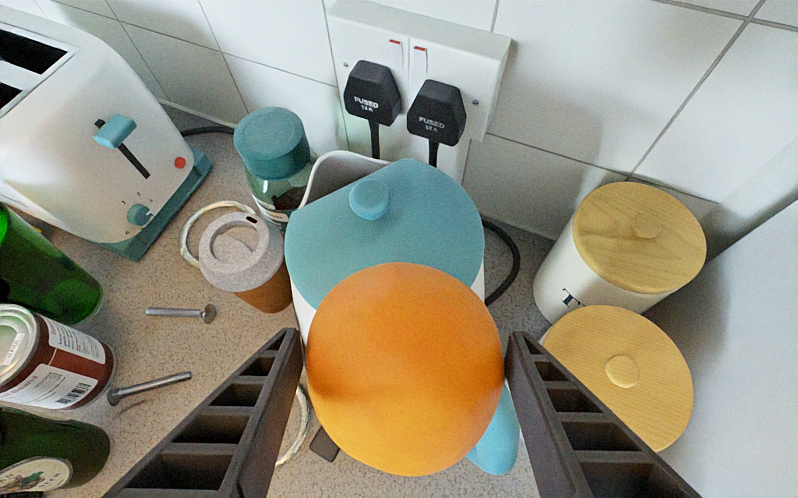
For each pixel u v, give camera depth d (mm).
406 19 332
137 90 422
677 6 259
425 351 115
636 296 337
